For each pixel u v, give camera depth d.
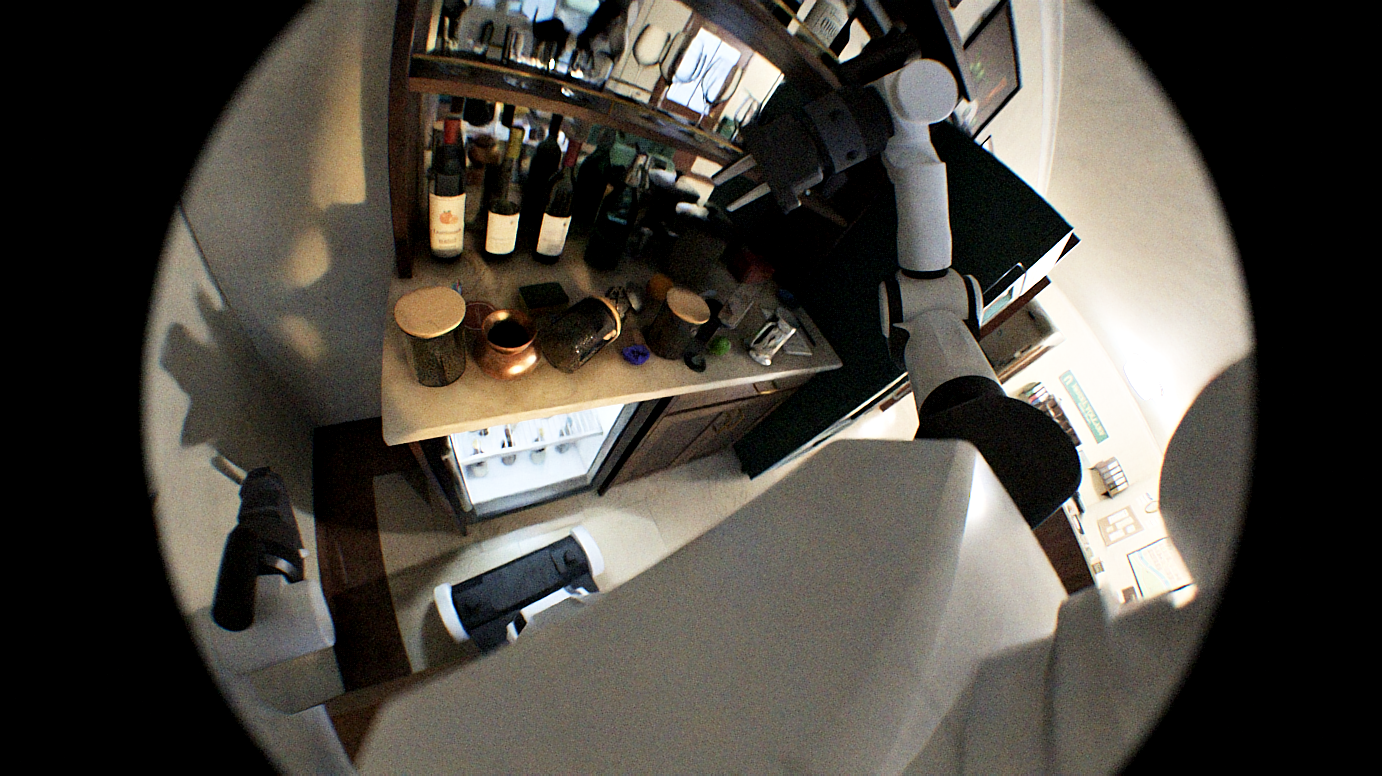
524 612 0.539
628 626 0.056
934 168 0.273
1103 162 0.904
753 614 0.058
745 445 1.804
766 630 0.054
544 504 1.150
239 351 0.416
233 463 0.365
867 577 0.062
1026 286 0.988
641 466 1.302
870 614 0.053
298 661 0.379
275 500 0.202
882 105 0.249
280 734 0.074
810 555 0.072
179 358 0.217
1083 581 2.172
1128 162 0.719
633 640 0.053
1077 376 3.423
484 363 0.461
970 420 0.179
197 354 0.268
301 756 0.076
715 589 0.065
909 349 0.341
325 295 0.556
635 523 1.427
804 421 1.485
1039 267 0.778
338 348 0.690
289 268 0.442
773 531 0.083
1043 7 0.440
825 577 0.065
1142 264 1.135
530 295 0.610
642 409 0.832
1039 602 0.073
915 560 0.064
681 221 0.821
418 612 0.813
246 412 0.437
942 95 0.205
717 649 0.051
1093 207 1.313
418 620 0.799
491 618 0.816
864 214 1.095
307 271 0.481
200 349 0.277
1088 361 3.256
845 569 0.066
